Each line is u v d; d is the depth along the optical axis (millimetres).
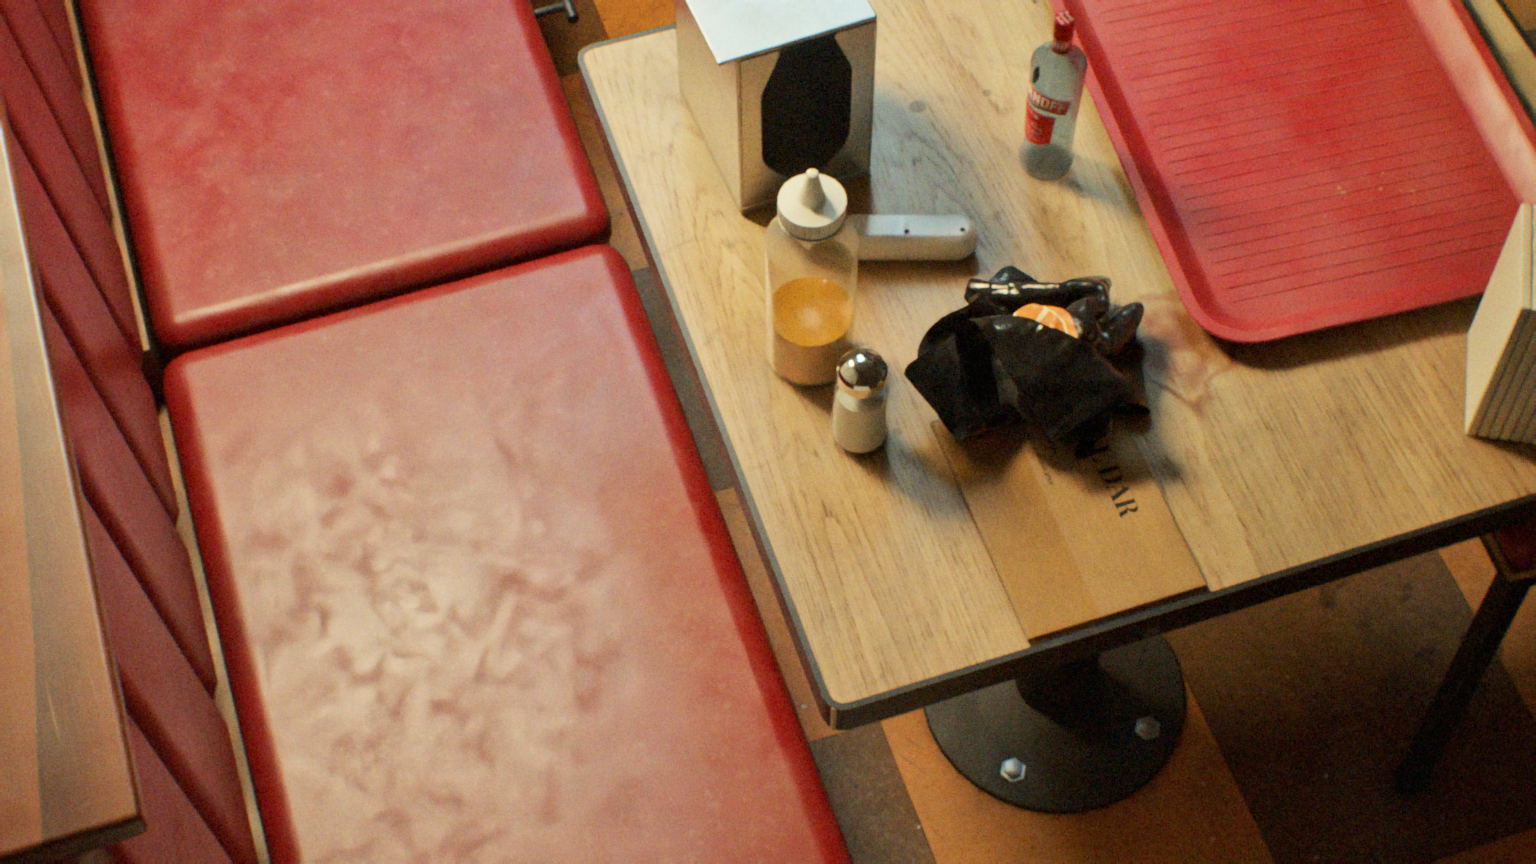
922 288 1684
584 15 2852
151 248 2083
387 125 2156
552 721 1817
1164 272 1690
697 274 1694
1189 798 2271
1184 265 1672
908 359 1650
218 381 1999
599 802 1779
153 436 1889
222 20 2231
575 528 1914
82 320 1719
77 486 1342
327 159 2134
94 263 1875
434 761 1799
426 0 2242
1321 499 1582
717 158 1735
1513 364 1536
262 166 2130
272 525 1919
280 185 2118
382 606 1875
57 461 1347
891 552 1563
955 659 1518
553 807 1777
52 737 1250
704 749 1802
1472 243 1697
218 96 2178
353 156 2136
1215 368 1642
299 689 1835
